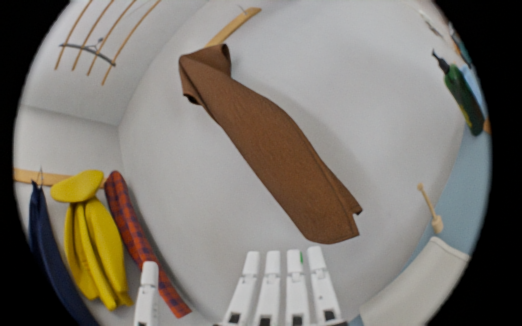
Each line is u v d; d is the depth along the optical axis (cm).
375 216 23.3
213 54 37.7
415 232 17.2
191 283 41.9
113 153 69.7
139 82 76.9
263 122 21.8
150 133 57.9
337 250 25.8
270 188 22.7
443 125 14.5
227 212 37.7
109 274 21.8
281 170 20.0
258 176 24.3
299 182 18.8
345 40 27.9
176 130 49.3
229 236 36.9
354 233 15.1
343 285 23.1
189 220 43.2
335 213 16.5
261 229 33.6
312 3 32.0
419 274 5.5
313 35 31.9
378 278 19.3
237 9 46.3
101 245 26.6
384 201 22.8
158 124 55.5
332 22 29.3
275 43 36.6
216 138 41.2
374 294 18.1
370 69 25.3
